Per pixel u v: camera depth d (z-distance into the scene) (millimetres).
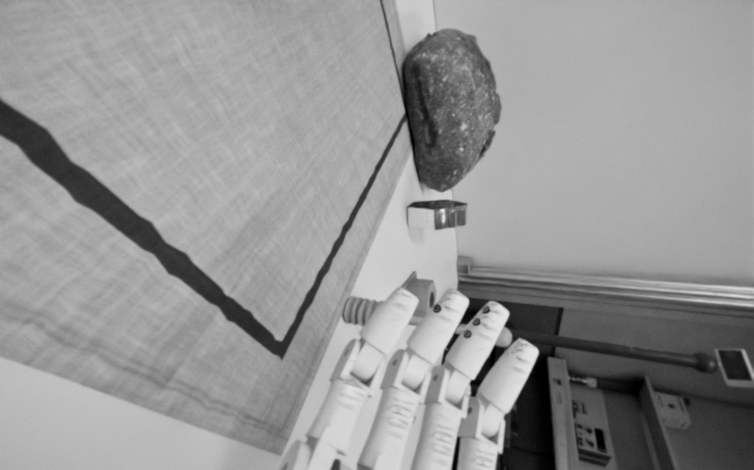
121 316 89
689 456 1617
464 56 280
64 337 78
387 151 273
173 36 99
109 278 86
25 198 71
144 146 93
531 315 1869
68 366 78
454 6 402
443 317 116
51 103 74
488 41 413
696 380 1745
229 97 120
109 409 88
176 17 100
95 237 83
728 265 489
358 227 225
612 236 525
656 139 418
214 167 115
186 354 107
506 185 532
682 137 407
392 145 284
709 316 1455
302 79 160
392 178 286
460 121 296
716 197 436
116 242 87
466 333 125
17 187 69
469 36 306
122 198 88
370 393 102
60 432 78
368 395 102
